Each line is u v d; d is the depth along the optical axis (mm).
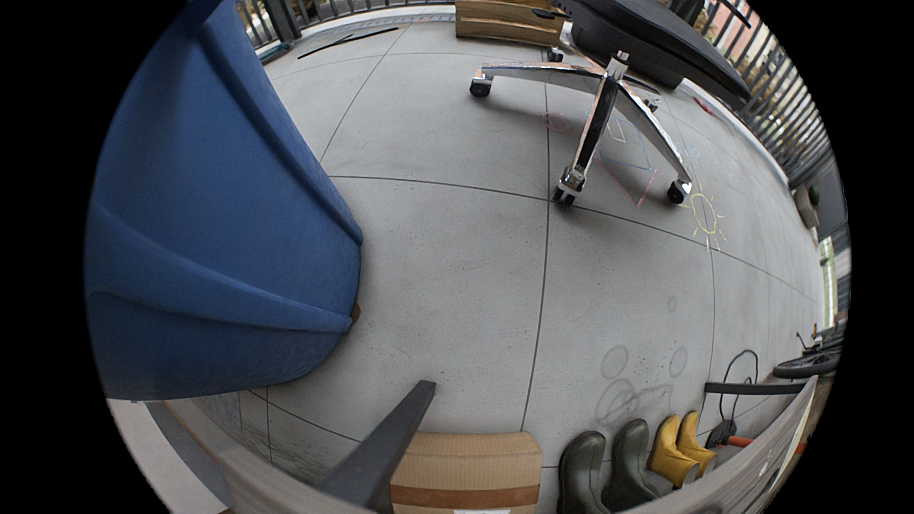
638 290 542
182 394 129
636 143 657
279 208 237
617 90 481
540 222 578
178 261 97
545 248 563
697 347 503
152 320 76
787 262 585
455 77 703
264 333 247
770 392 197
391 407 477
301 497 70
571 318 527
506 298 536
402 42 779
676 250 570
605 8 175
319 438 447
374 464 140
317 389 478
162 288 81
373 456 152
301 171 267
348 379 488
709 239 584
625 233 577
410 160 614
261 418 444
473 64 726
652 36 175
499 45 771
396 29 819
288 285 277
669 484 391
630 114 520
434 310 528
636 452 395
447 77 702
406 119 650
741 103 214
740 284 549
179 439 278
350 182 599
